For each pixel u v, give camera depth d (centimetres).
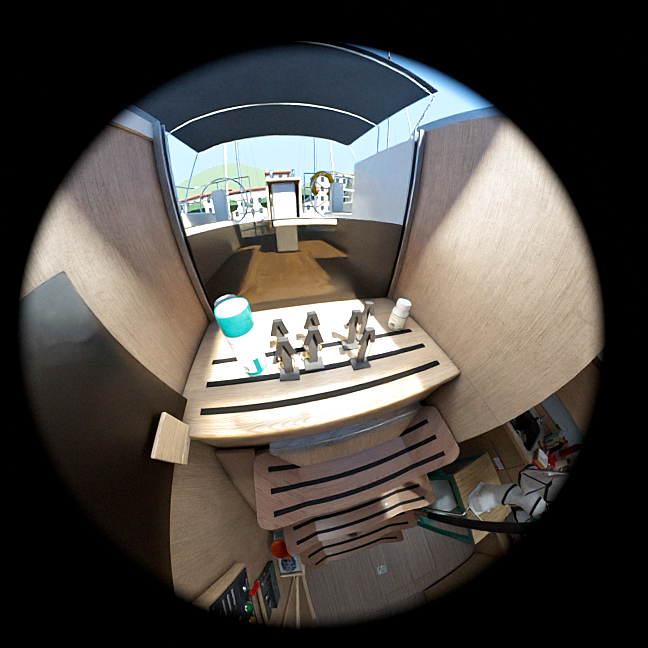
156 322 24.9
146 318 22.1
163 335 26.9
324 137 162.2
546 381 11.0
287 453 38.5
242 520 31.7
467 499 39.4
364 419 40.1
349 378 33.7
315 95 65.7
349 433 40.8
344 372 34.9
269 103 73.8
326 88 54.3
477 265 24.0
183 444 20.4
